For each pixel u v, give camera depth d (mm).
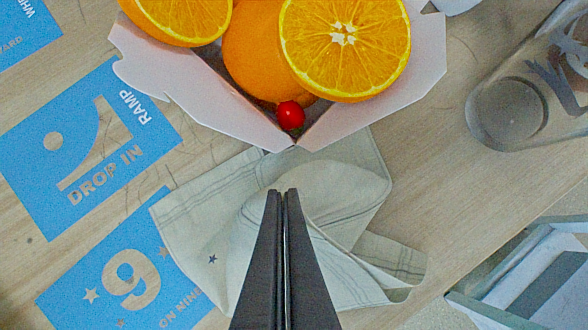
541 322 835
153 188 267
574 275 855
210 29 203
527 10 298
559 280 874
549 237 970
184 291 254
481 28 294
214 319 252
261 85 218
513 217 268
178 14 187
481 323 941
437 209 268
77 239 260
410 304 256
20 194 264
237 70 219
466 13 297
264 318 80
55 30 287
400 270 240
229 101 195
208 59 285
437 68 174
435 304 1079
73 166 268
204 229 256
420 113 281
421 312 1074
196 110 164
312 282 87
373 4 182
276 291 89
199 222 258
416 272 235
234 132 171
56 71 282
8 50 283
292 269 92
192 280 252
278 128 221
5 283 254
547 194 271
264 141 185
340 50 178
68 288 253
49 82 280
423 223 266
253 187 266
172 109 278
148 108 277
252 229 176
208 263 243
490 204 269
